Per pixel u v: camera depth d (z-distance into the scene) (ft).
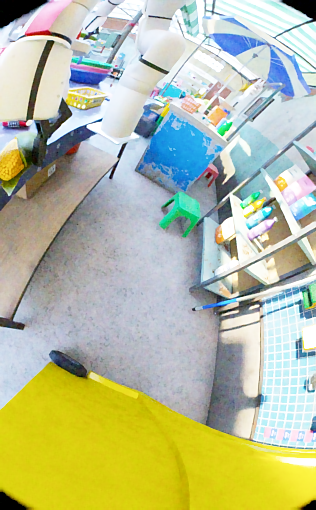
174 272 4.213
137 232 4.134
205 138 3.875
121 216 4.080
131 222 4.168
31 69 0.166
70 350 2.304
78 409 0.771
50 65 0.204
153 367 2.905
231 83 12.025
